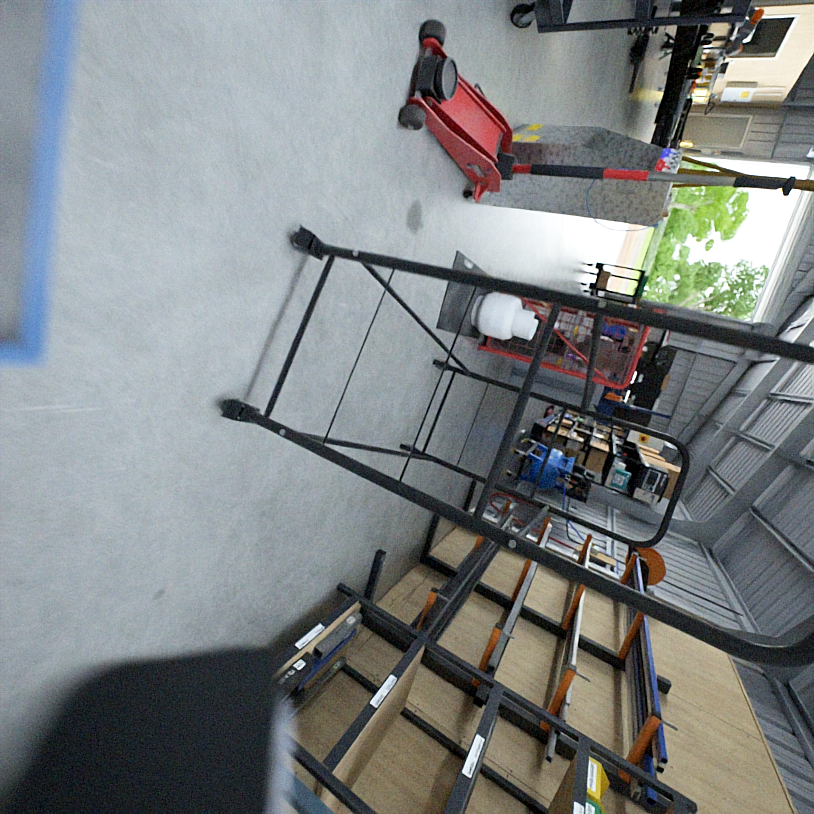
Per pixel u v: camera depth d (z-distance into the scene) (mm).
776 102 9070
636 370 10907
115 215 689
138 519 922
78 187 630
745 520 5566
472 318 2416
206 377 966
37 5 151
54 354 676
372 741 1535
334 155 1083
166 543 1014
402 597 2731
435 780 1632
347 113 1071
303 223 1071
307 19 875
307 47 899
